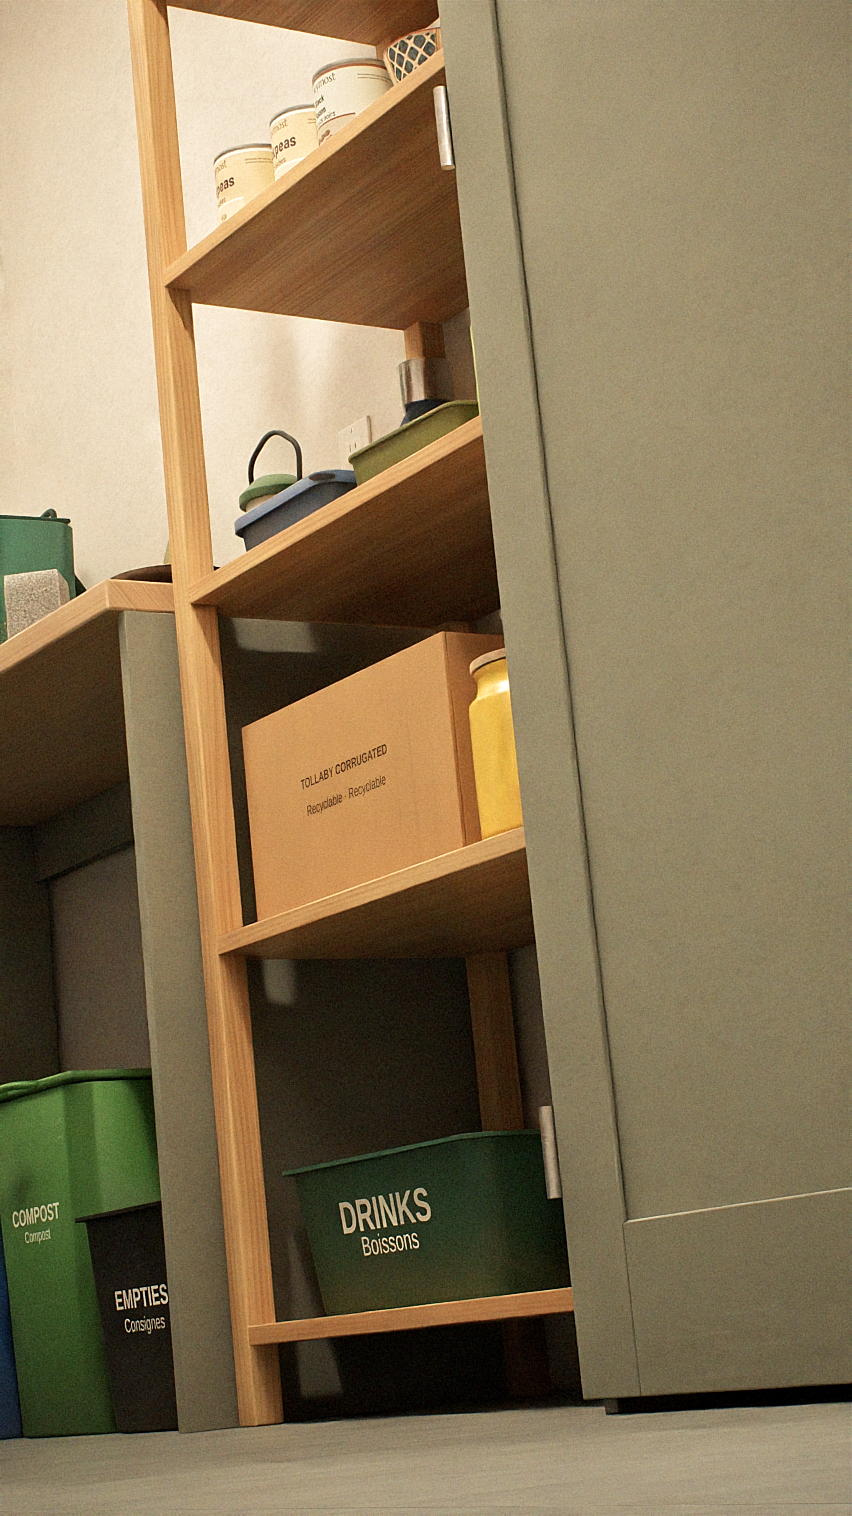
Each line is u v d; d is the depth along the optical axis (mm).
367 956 3070
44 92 4300
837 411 1939
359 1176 2784
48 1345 3330
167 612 3076
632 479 2136
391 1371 3011
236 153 3083
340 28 3327
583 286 2197
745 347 2026
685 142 2093
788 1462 1239
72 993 4119
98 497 4097
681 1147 2060
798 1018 1954
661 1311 2064
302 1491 1416
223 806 2993
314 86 2930
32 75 4339
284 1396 2936
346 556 2906
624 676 2136
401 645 3232
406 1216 2718
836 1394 2073
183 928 2997
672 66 2110
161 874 2997
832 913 1927
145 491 3970
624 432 2146
